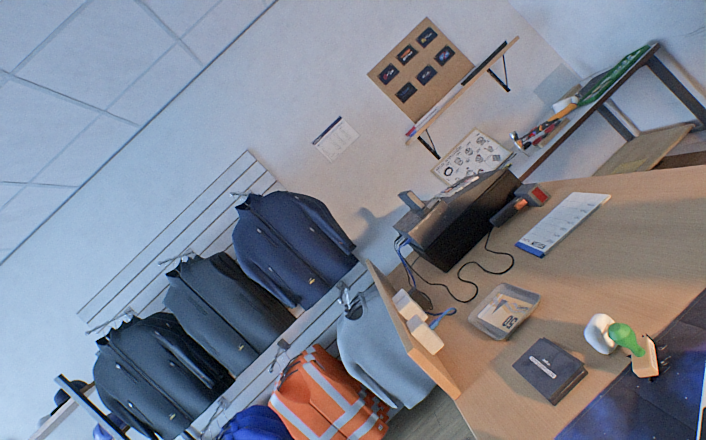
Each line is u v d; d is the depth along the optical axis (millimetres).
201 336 2208
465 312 930
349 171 2604
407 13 2602
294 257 2219
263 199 2214
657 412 416
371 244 2614
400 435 2391
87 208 2556
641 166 2211
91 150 2303
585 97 2147
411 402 2258
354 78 2597
